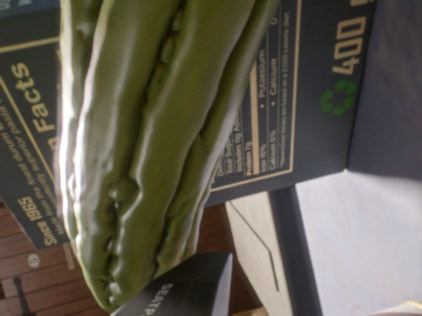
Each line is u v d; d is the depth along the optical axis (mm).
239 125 227
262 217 699
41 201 230
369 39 211
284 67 208
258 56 201
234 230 1120
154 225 90
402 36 185
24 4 169
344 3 193
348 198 282
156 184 80
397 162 212
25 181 218
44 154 210
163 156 75
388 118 211
